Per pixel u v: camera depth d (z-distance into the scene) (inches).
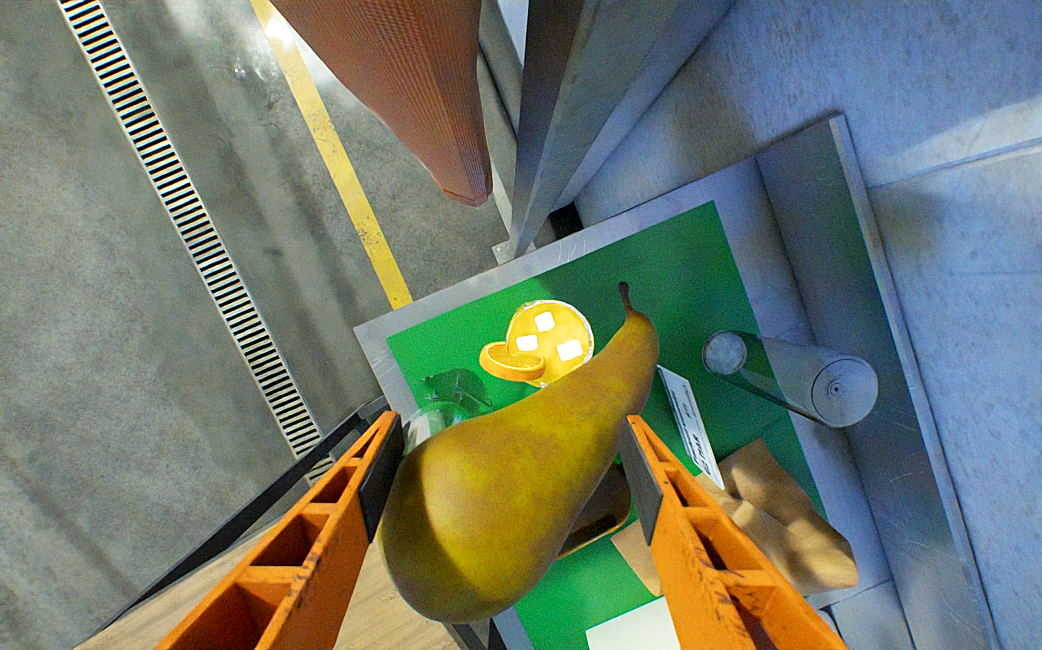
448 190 12.70
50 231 48.61
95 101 47.18
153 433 51.99
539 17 5.76
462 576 3.99
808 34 12.72
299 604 2.64
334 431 41.40
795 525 18.36
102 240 48.99
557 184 13.13
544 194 13.93
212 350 51.11
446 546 4.01
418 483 4.40
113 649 16.96
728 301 17.06
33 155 47.55
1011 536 13.03
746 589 2.84
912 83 10.57
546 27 5.65
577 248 16.58
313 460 36.07
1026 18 8.20
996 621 14.94
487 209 50.62
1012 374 11.09
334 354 51.86
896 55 10.66
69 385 50.81
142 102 47.40
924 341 13.18
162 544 53.76
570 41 5.04
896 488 16.35
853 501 18.49
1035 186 9.10
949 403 13.22
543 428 4.82
